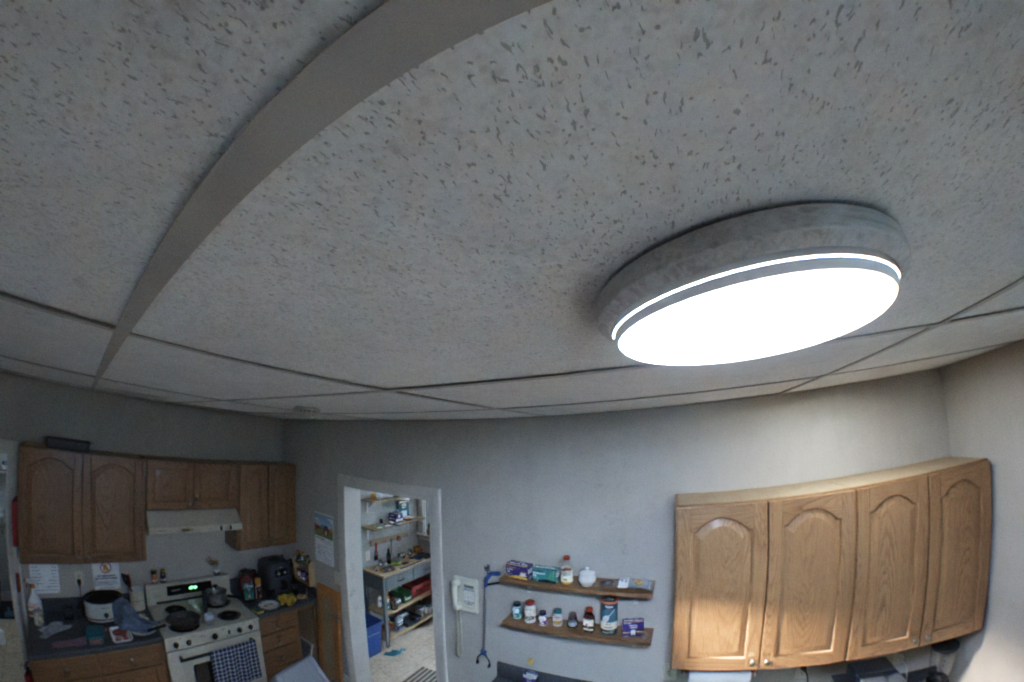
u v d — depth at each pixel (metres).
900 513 0.812
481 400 1.124
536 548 1.771
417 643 3.109
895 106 0.082
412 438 2.319
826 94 0.090
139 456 1.728
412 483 2.236
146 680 1.012
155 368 0.646
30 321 0.275
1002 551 0.486
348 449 2.588
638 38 0.087
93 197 0.121
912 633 0.625
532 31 0.088
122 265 0.198
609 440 1.750
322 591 2.370
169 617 1.426
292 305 0.306
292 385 0.827
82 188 0.111
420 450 2.267
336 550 2.431
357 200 0.169
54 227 0.129
